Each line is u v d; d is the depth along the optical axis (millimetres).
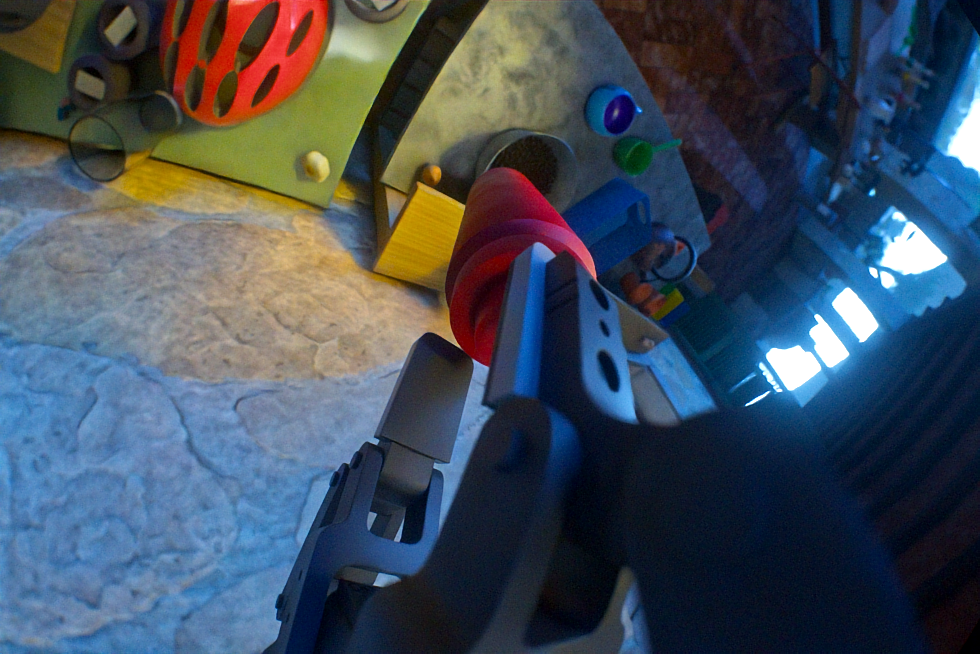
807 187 2168
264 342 258
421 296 482
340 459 240
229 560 133
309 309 323
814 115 1087
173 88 165
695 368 3538
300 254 366
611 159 592
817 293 3141
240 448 191
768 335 4125
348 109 332
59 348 107
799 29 709
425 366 82
